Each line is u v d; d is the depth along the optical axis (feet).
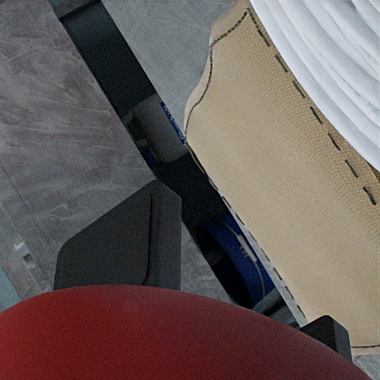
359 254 1.280
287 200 1.399
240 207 1.633
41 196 7.774
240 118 1.412
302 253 1.497
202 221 10.080
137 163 7.951
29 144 7.798
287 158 1.328
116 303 0.332
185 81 1.946
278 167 1.376
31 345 0.319
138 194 0.433
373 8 0.794
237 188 1.604
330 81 0.890
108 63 10.063
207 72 1.447
